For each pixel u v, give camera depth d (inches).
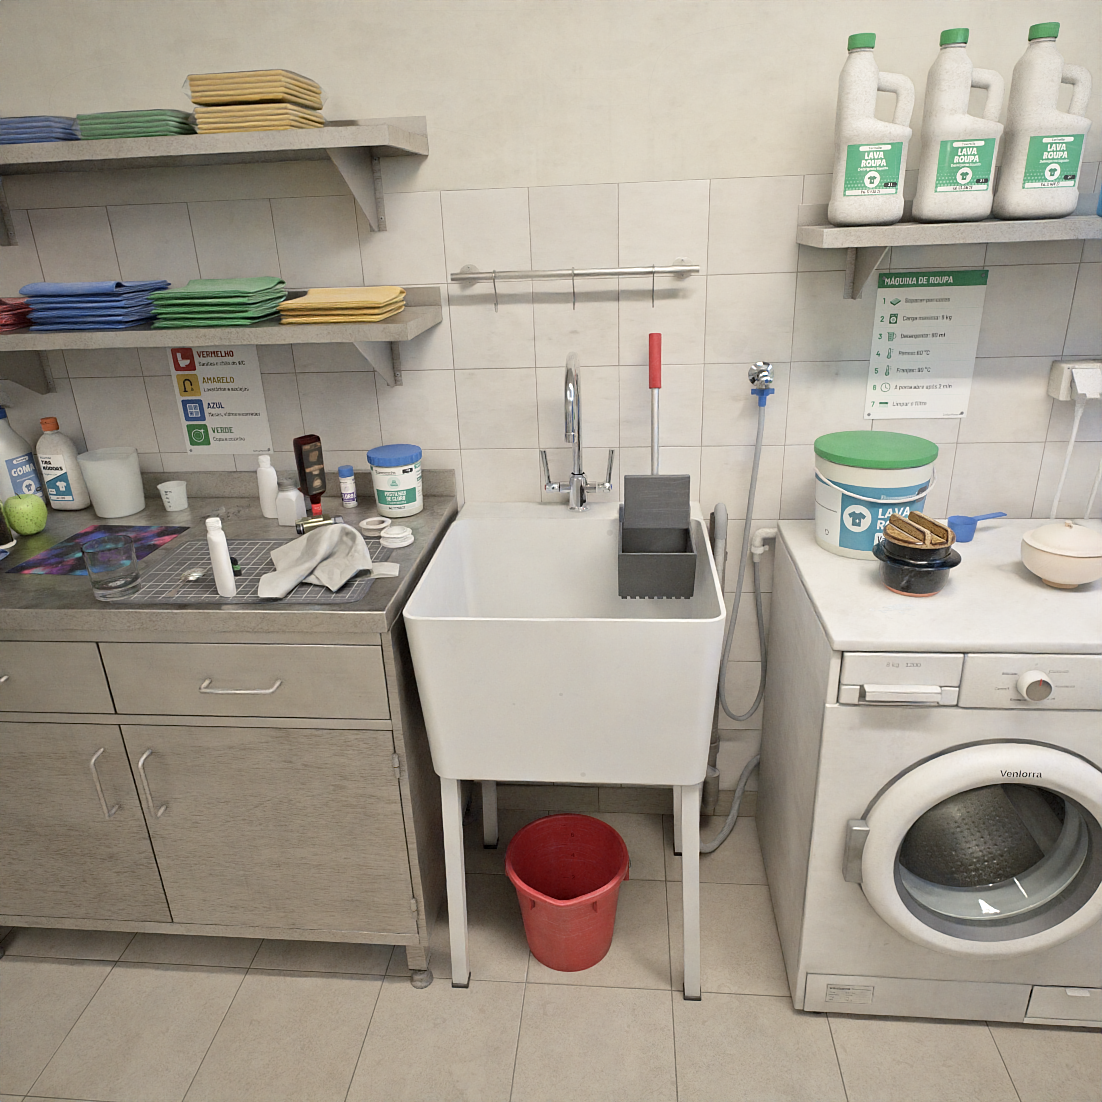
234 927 66.42
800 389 69.66
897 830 54.87
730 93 61.98
